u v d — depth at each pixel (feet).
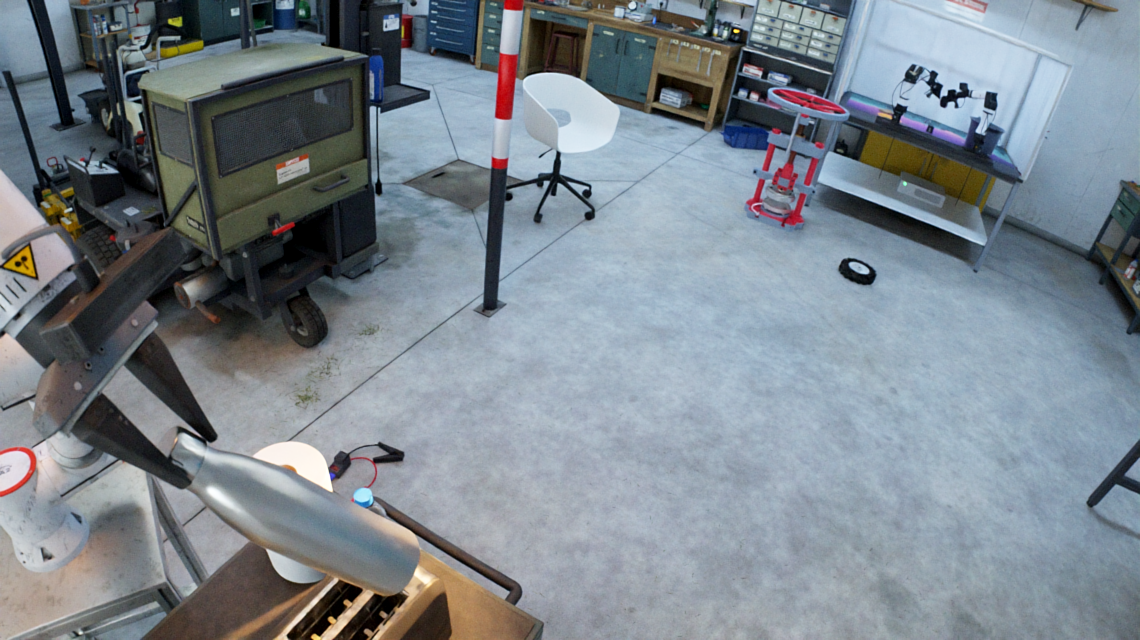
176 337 7.982
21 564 2.830
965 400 9.434
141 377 1.286
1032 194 17.014
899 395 9.301
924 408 9.107
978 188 16.540
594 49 20.022
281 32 26.102
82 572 2.905
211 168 5.665
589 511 6.749
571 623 5.596
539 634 2.981
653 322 10.003
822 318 10.898
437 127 16.414
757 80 19.814
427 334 8.937
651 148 17.275
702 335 9.897
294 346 8.256
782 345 9.990
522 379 8.417
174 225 6.458
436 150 14.961
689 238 12.759
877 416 8.793
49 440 2.748
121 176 7.432
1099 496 7.448
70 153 12.815
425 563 3.148
